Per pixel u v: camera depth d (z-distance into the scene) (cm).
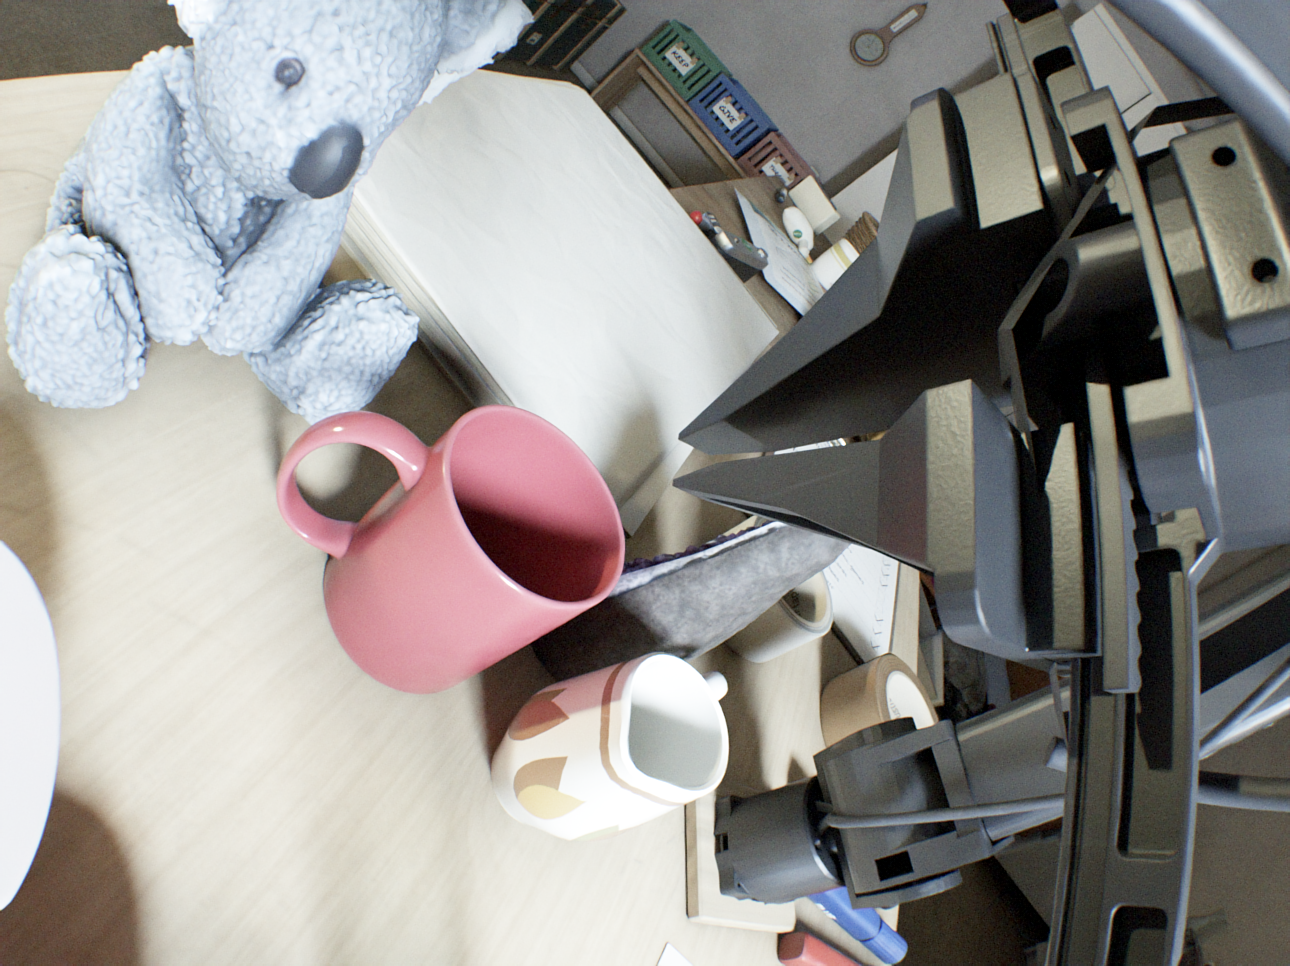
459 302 38.6
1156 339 7.9
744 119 304.0
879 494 9.9
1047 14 11.1
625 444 44.2
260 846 19.6
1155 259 6.3
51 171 23.9
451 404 38.3
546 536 29.8
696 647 32.0
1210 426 6.3
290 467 23.1
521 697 31.8
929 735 26.9
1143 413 6.1
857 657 59.5
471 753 28.1
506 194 49.3
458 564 21.8
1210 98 6.5
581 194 59.6
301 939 18.8
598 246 56.4
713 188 124.7
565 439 27.8
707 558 29.9
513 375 39.1
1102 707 7.6
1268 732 249.1
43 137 24.0
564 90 71.9
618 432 44.3
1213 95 244.6
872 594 68.9
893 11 290.4
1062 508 8.1
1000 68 11.7
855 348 11.7
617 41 337.2
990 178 8.9
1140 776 7.2
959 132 9.6
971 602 7.0
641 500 42.4
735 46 321.4
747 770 41.1
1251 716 19.7
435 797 25.7
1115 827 6.9
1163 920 6.5
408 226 38.5
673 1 319.7
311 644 25.2
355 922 20.5
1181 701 7.2
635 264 60.2
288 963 18.0
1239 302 5.6
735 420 14.0
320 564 27.3
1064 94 10.8
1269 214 5.5
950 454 7.6
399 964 20.7
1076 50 10.5
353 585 25.0
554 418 40.0
